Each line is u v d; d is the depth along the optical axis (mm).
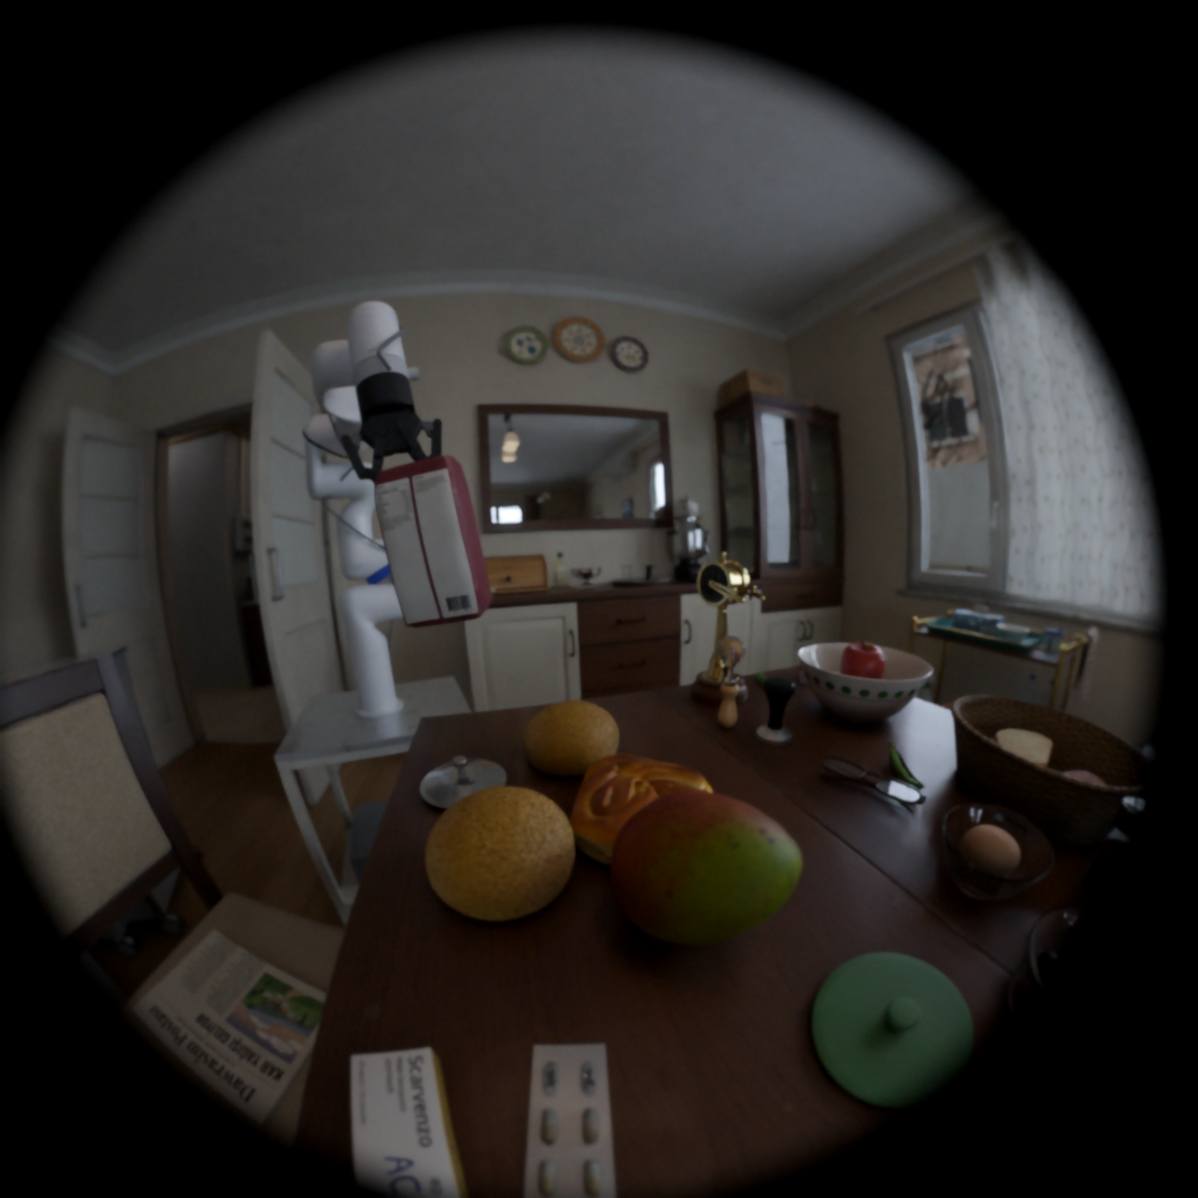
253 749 1848
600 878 269
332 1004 143
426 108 564
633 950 200
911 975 120
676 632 1834
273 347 1089
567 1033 143
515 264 1602
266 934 378
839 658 588
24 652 792
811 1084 86
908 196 676
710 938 154
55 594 1027
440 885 226
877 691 410
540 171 960
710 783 388
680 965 183
